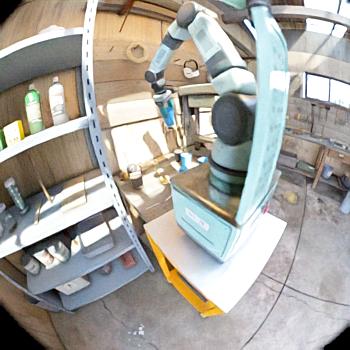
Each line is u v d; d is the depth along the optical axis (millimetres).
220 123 287
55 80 304
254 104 236
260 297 621
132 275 781
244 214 182
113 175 897
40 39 125
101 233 695
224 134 287
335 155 1284
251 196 165
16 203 304
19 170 400
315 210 1289
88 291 572
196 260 348
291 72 1706
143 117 908
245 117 230
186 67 1002
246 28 1494
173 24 299
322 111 1546
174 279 711
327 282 442
